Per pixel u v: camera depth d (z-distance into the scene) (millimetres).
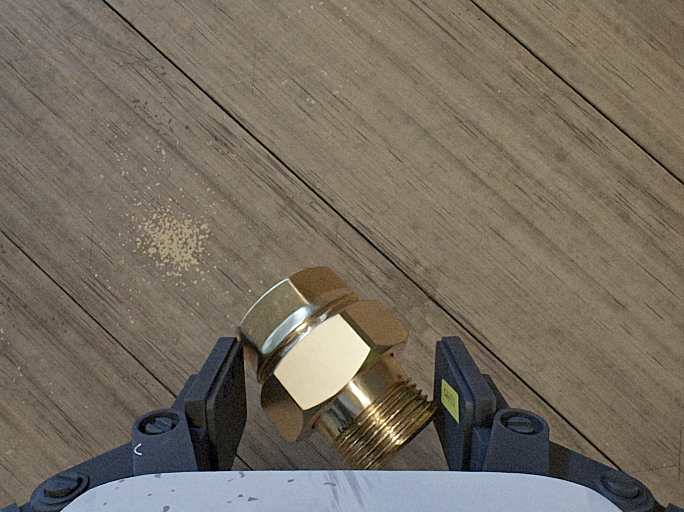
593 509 76
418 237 286
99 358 293
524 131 285
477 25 288
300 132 291
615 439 279
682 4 283
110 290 294
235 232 291
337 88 290
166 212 293
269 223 290
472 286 284
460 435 124
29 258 297
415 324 285
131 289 293
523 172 285
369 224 288
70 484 99
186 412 118
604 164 283
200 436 116
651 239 281
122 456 109
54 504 95
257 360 148
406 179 287
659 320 279
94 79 297
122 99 296
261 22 293
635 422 279
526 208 284
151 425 112
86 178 296
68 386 294
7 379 295
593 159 283
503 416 115
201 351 291
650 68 283
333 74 291
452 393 130
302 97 291
